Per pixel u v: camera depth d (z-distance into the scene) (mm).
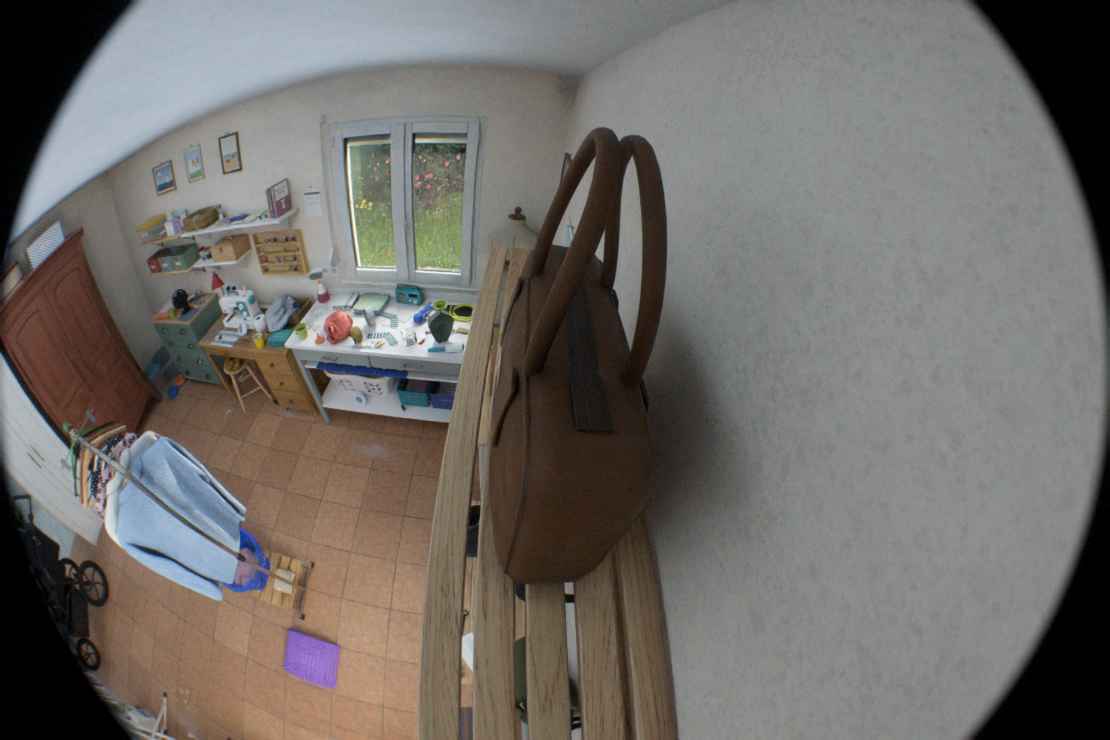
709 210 286
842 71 98
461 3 317
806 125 146
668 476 335
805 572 137
